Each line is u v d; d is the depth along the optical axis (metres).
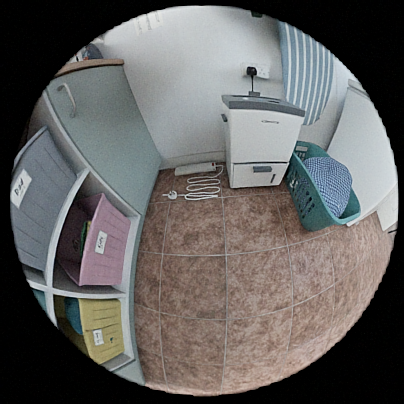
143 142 0.577
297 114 0.263
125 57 0.174
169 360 0.169
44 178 0.096
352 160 0.267
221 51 0.230
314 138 0.554
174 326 0.318
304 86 0.243
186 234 0.589
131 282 0.437
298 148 0.673
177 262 0.512
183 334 0.290
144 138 0.583
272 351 0.144
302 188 0.452
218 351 0.213
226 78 0.367
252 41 0.144
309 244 0.425
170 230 0.614
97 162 0.284
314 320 0.170
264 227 0.539
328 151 0.473
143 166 0.593
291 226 0.507
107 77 0.180
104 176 0.324
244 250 0.498
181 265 0.502
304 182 0.420
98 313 0.160
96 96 0.184
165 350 0.217
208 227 0.593
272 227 0.530
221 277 0.446
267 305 0.325
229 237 0.546
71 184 0.208
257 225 0.553
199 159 0.835
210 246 0.537
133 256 0.514
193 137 0.695
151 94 0.423
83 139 0.203
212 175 0.790
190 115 0.564
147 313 0.358
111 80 0.210
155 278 0.473
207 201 0.681
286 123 0.309
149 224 0.654
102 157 0.305
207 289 0.423
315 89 0.222
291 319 0.238
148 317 0.344
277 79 0.308
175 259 0.522
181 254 0.534
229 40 0.165
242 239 0.529
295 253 0.426
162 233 0.610
